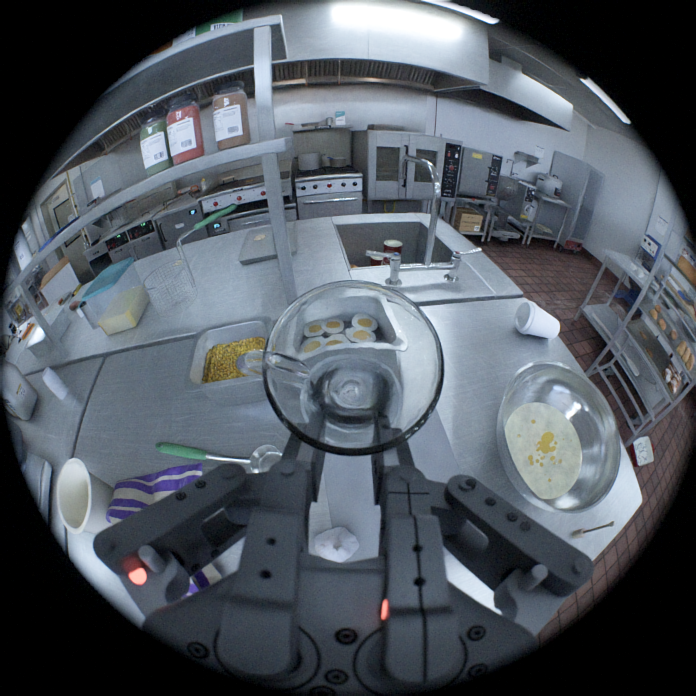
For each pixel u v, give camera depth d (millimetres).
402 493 65
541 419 411
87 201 1736
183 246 1068
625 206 1985
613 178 1971
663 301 851
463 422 444
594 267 3082
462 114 2189
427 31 750
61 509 153
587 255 3278
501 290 743
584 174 2079
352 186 2144
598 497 223
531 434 393
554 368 410
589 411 367
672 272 1384
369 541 308
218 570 252
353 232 1138
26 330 682
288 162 2355
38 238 1352
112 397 459
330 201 2159
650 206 1423
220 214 572
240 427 440
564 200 2718
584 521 259
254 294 726
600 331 1585
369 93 1960
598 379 1505
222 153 338
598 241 2906
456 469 382
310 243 955
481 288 745
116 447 371
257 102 282
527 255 2974
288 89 1776
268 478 68
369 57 989
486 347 573
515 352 560
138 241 1924
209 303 706
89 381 486
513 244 3198
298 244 895
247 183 2072
